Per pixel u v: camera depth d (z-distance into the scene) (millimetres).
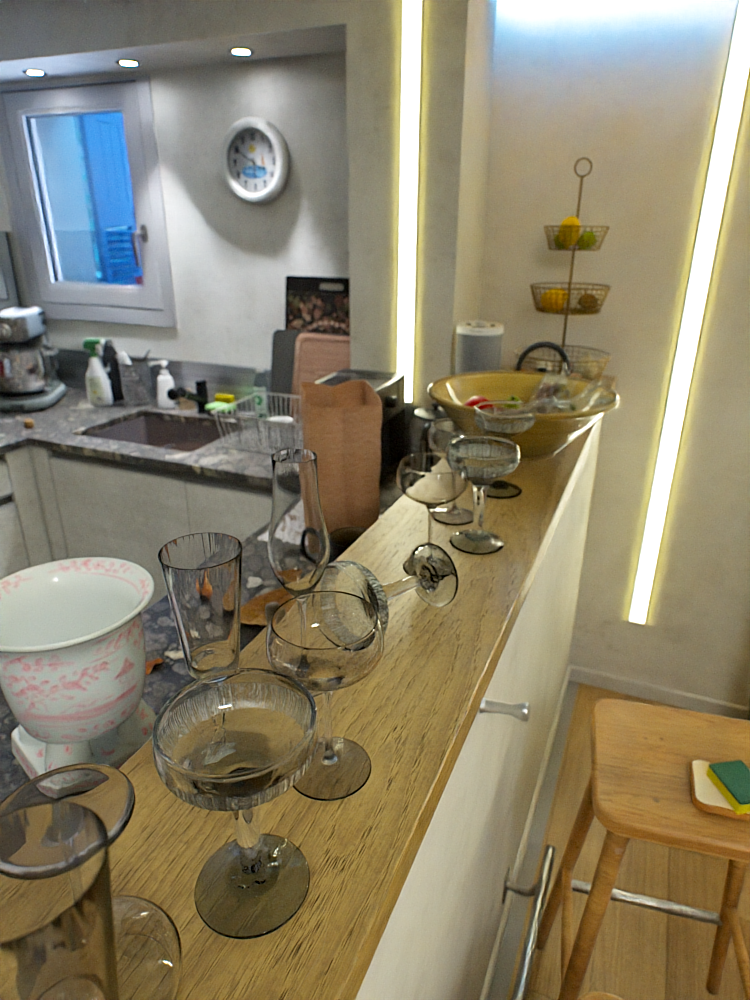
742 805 988
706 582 2207
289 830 518
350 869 487
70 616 971
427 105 1762
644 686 2421
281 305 2454
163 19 1957
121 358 2705
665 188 1857
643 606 2318
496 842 1262
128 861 492
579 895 1721
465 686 681
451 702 658
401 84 1764
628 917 1667
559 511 1140
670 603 2281
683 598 2257
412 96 1764
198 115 2315
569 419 1191
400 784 561
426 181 1831
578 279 2028
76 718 841
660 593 2282
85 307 2808
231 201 2383
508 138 1965
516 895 1720
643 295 1974
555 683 2053
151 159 2438
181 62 2215
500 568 914
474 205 1957
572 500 1611
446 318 1947
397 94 1781
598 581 2355
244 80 2209
